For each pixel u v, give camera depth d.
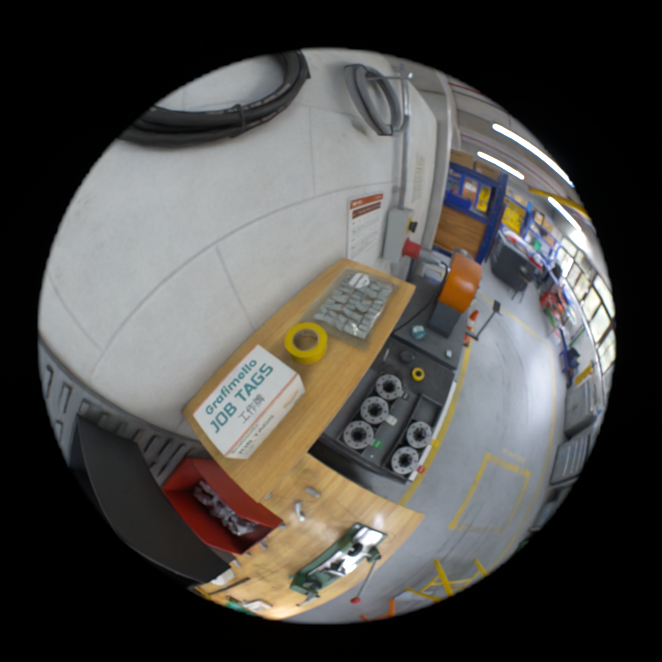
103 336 0.095
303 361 0.288
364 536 0.387
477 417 1.383
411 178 0.587
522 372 1.555
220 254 0.205
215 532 0.189
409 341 1.088
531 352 1.701
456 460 1.177
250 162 0.151
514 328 1.999
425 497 1.025
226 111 0.057
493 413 1.361
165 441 0.208
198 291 0.203
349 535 0.406
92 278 0.063
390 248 0.667
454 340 1.071
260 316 0.331
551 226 1.494
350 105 0.154
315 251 0.369
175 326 0.192
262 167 0.169
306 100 0.108
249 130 0.111
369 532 0.395
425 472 1.176
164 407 0.208
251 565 0.270
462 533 0.626
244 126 0.084
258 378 0.216
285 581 0.222
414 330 1.084
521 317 2.131
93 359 0.084
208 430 0.175
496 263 2.593
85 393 0.065
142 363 0.158
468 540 0.522
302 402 0.257
